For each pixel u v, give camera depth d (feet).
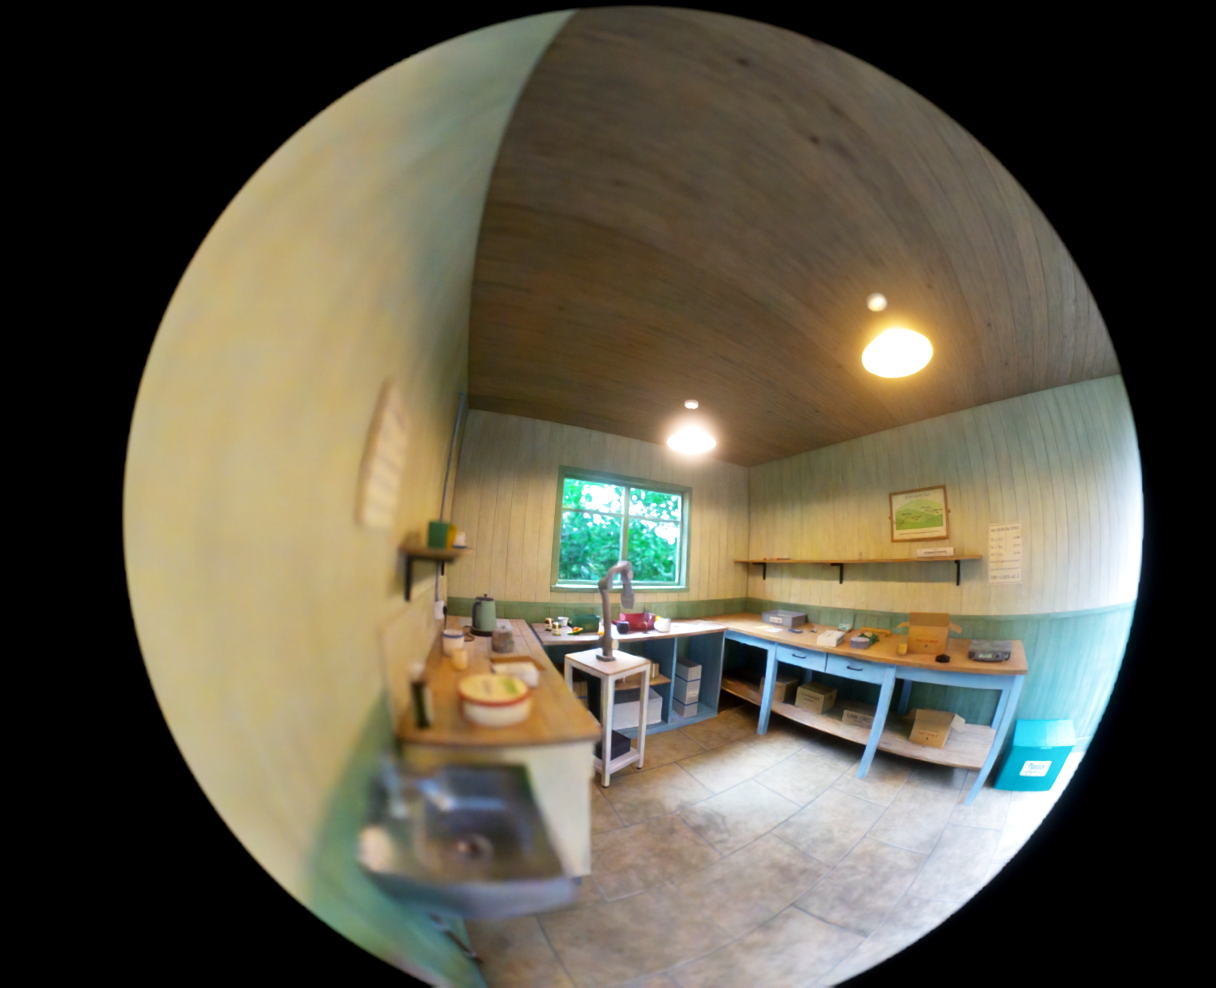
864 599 6.801
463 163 0.999
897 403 5.180
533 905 0.732
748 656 10.240
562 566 12.554
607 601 5.752
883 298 2.646
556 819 2.268
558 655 7.740
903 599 5.768
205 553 0.246
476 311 3.828
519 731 2.411
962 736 2.813
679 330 4.408
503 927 1.056
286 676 0.589
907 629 5.494
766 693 6.782
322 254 0.438
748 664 10.169
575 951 0.879
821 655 5.724
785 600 9.254
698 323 4.198
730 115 0.968
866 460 7.126
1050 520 2.241
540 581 7.758
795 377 5.241
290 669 0.632
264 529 0.568
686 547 9.803
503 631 4.730
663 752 6.105
